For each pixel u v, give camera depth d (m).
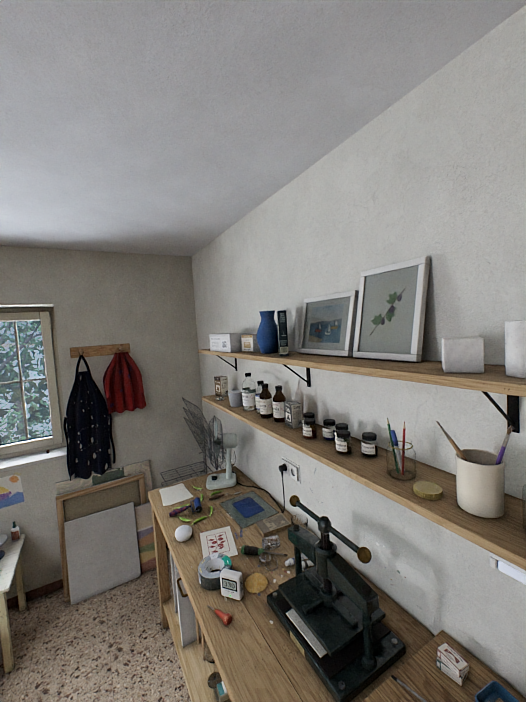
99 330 2.437
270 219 1.618
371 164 1.053
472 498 0.702
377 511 1.157
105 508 2.422
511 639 0.804
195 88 0.853
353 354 1.088
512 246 0.733
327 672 0.864
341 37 0.727
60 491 2.304
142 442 2.612
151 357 2.631
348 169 1.141
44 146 1.068
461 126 0.805
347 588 0.906
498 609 0.825
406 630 1.004
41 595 2.290
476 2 0.664
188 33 0.694
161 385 2.677
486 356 0.800
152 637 1.929
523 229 0.712
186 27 0.680
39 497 2.273
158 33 0.690
